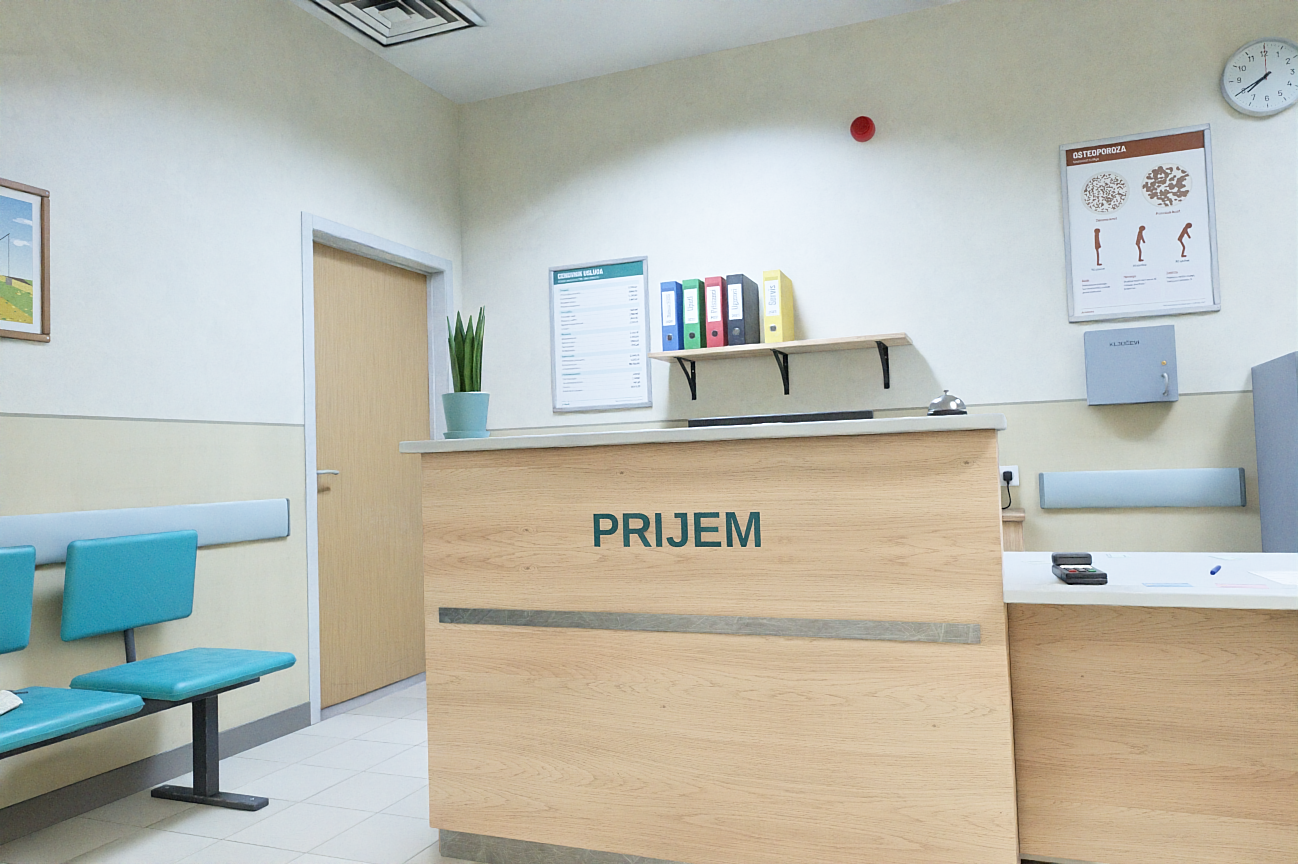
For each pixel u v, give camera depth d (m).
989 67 3.993
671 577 2.204
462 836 2.422
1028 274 3.911
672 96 4.537
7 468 2.692
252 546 3.531
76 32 2.957
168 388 3.215
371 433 4.375
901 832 1.993
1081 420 3.820
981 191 3.991
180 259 3.287
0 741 2.121
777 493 2.114
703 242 4.456
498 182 4.893
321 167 3.985
